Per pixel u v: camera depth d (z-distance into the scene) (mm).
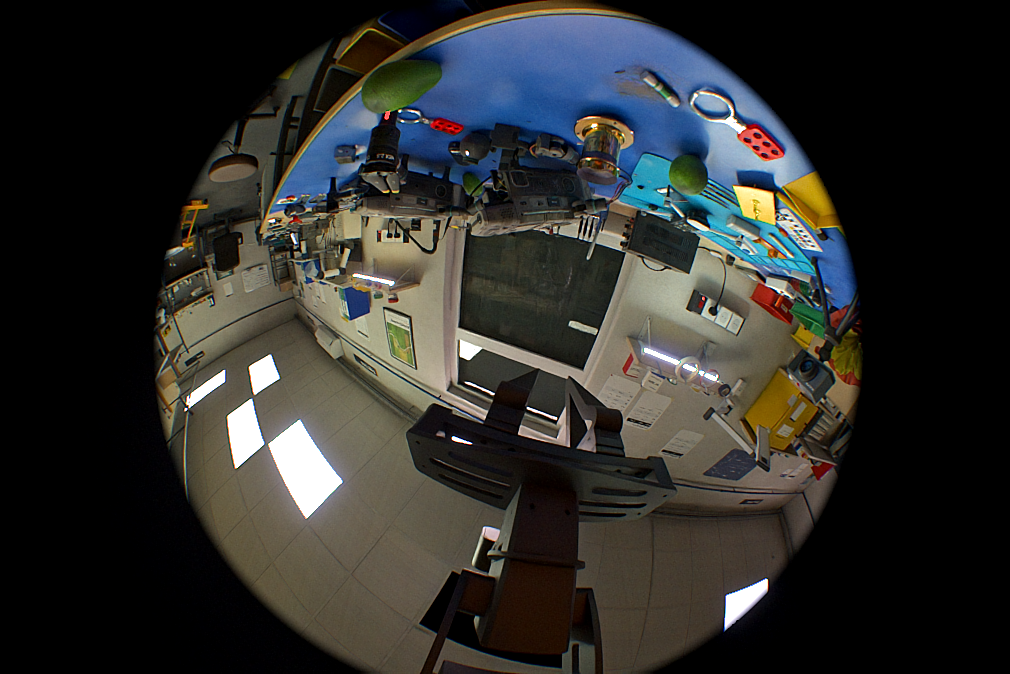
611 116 127
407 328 1397
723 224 239
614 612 461
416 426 83
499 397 108
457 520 1175
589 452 86
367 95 58
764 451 266
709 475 888
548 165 358
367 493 1138
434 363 1459
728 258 383
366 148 233
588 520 83
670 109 66
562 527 55
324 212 660
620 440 93
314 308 2393
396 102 82
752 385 559
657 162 185
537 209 332
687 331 678
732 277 473
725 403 676
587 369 1063
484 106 155
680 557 719
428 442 77
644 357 593
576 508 63
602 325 926
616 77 57
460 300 1212
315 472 1056
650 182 263
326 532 688
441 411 95
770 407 432
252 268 1700
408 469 1466
